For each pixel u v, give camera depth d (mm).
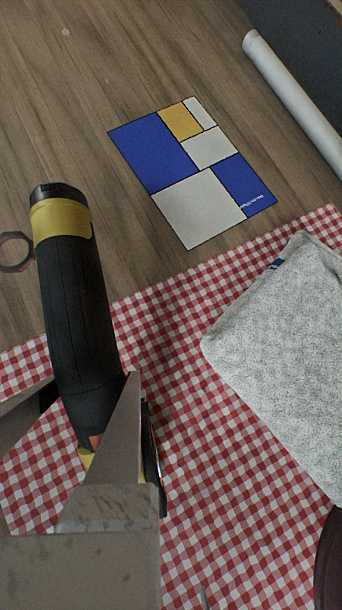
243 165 318
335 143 307
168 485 227
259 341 229
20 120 315
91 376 126
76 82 335
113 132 318
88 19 365
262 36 378
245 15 387
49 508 218
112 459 69
